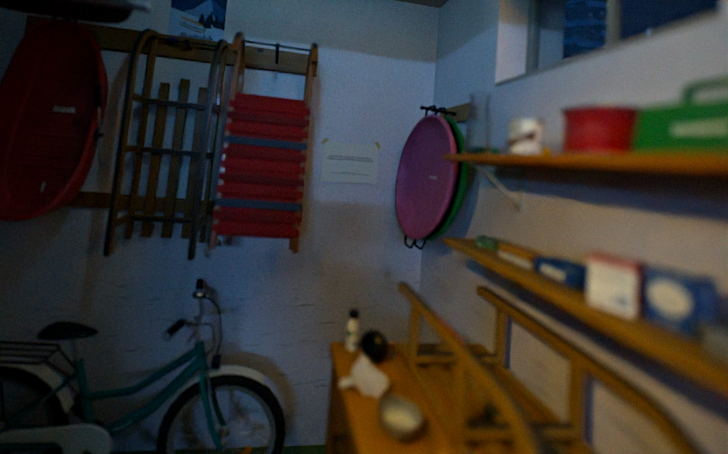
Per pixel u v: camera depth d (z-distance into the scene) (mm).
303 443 1687
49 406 1285
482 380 696
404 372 1041
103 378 1567
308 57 1653
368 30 1865
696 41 701
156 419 1591
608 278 665
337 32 1837
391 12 1893
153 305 1617
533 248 1072
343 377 989
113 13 1172
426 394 923
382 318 1785
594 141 732
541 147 873
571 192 957
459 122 1595
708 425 620
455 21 1738
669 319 592
